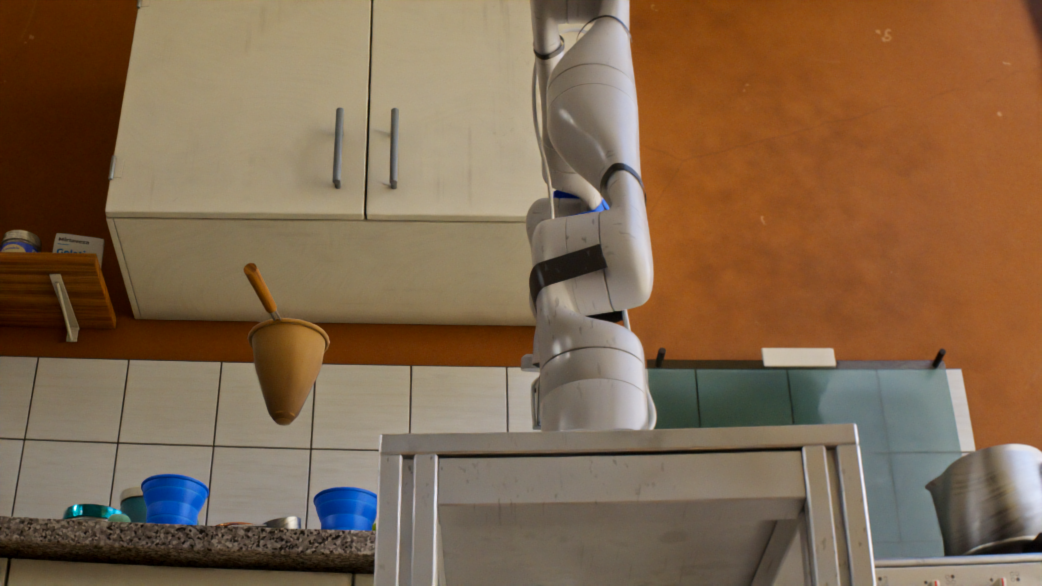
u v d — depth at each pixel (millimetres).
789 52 2644
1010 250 2355
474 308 2332
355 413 2299
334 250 2226
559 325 1238
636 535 1077
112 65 2768
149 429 2315
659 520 961
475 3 2362
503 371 2316
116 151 2253
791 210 2446
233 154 2229
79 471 2284
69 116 2706
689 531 1066
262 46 2348
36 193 2612
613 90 1404
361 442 2269
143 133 2269
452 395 2300
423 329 2382
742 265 2393
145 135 2266
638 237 1270
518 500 955
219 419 2315
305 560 1563
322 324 2405
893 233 2399
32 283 2334
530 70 2272
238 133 2251
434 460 979
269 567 1587
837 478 929
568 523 973
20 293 2362
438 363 2344
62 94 2739
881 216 2421
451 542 1108
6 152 2672
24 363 2405
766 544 1079
